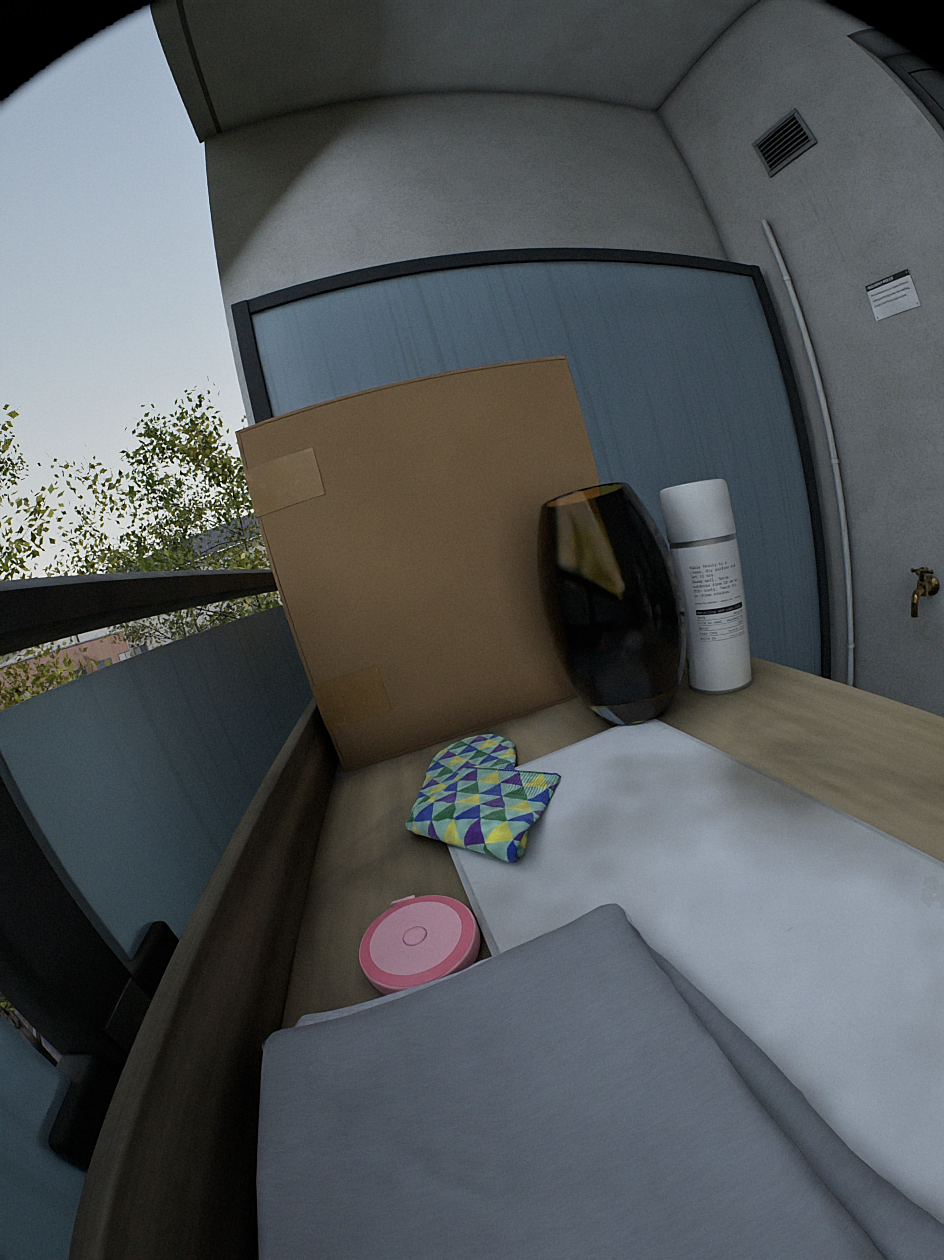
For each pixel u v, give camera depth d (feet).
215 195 2.235
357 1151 0.312
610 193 2.928
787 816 0.703
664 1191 0.216
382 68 1.756
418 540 1.340
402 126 2.350
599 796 0.960
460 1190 0.268
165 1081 0.287
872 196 1.534
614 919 0.532
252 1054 0.448
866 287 2.169
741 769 0.885
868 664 3.831
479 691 1.502
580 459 1.375
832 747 0.855
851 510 3.470
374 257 2.799
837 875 0.540
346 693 1.409
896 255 1.734
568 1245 0.204
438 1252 0.206
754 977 0.451
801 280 2.718
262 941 0.622
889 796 0.649
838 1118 0.245
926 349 1.998
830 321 2.703
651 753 1.066
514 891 0.750
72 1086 0.277
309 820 1.074
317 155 2.314
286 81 1.595
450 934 0.649
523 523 1.393
